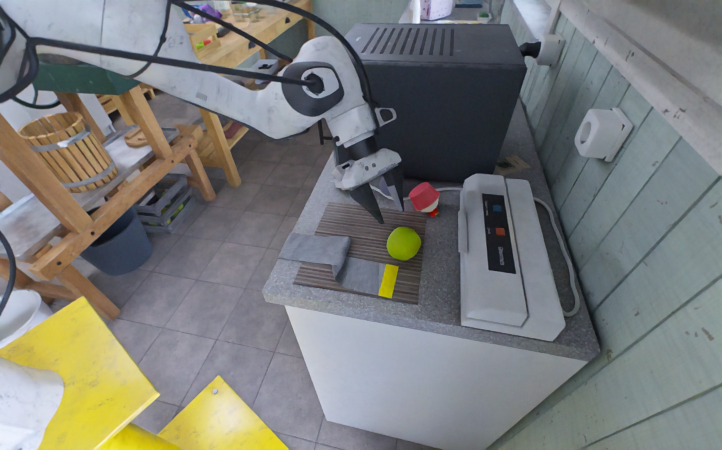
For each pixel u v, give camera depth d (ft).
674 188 1.430
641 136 1.698
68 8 1.083
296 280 2.125
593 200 2.097
